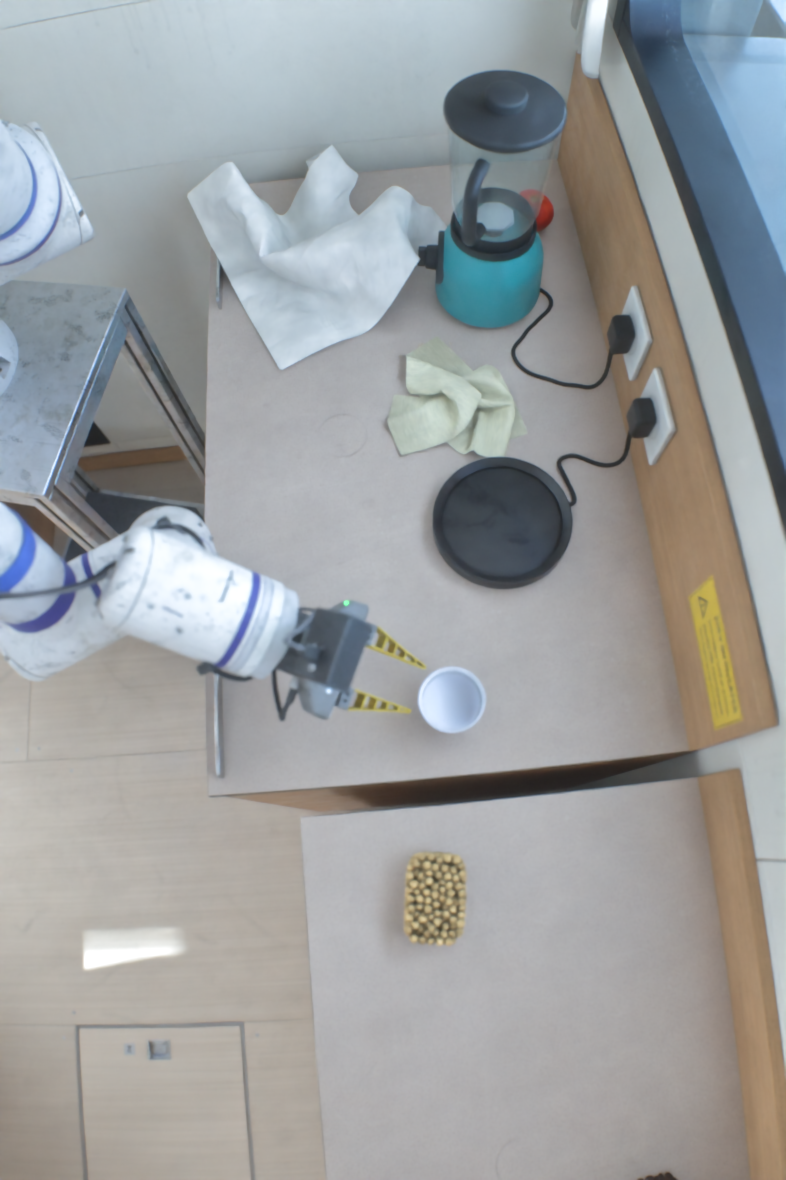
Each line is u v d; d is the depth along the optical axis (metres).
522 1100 0.724
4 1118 1.482
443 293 0.990
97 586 0.736
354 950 0.778
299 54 0.931
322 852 0.811
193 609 0.648
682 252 0.748
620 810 0.815
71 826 1.691
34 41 0.852
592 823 0.812
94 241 1.219
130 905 1.633
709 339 0.715
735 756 0.750
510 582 0.879
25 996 1.570
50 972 1.587
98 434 1.817
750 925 0.693
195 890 1.642
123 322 1.038
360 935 0.782
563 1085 0.727
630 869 0.795
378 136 1.079
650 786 0.822
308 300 1.037
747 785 0.725
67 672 1.808
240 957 1.594
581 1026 0.746
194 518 0.811
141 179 1.106
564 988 0.759
